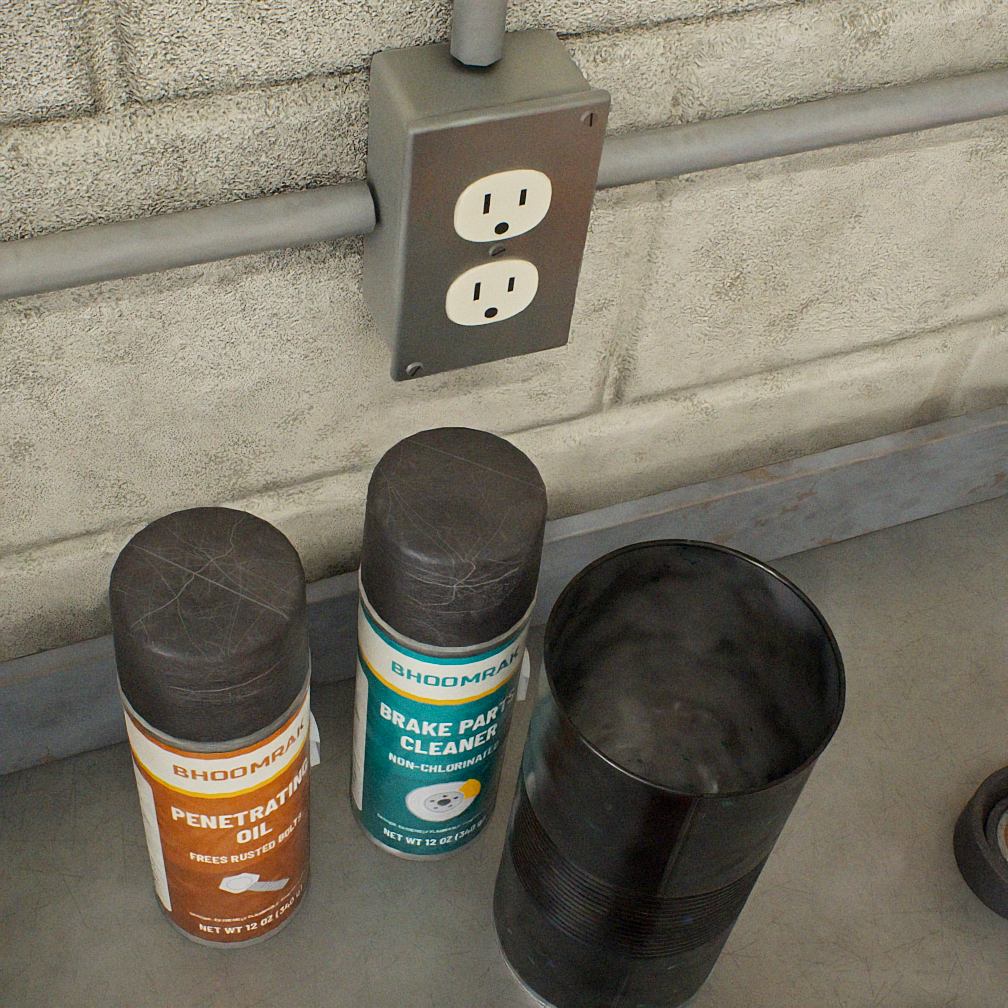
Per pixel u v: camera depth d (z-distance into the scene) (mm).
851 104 587
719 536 760
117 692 663
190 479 628
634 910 549
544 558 713
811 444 792
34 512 607
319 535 689
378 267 547
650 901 543
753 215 639
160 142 498
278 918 637
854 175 644
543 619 755
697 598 568
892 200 667
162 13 462
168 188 513
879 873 693
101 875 654
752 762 608
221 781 532
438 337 548
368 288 567
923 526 826
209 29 473
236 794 541
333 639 696
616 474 744
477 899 665
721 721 614
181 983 629
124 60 474
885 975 663
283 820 577
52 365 553
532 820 560
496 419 676
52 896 646
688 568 556
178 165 508
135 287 540
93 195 504
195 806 546
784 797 505
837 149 628
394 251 524
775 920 674
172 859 588
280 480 651
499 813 692
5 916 638
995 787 708
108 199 507
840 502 781
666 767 658
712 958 616
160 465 615
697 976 620
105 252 496
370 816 662
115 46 469
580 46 539
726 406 736
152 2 458
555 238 533
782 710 573
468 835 669
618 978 595
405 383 634
